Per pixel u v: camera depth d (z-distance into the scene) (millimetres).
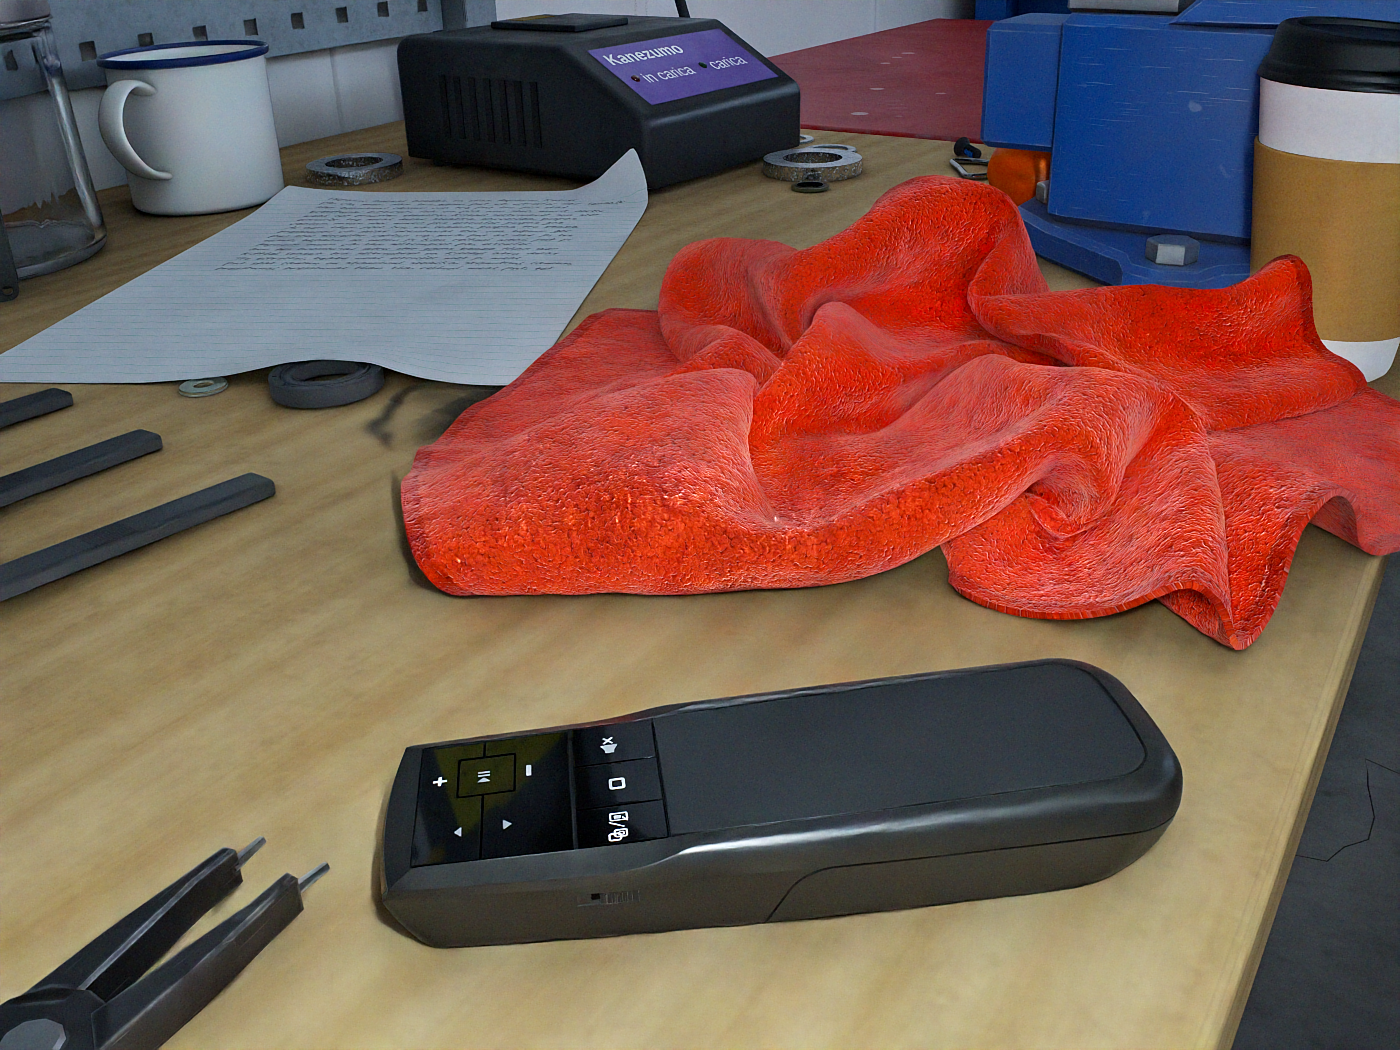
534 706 260
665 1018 187
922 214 396
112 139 616
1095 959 195
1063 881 205
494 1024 187
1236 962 194
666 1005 189
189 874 204
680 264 470
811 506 325
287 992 193
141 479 366
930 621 285
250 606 299
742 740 216
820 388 355
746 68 738
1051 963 194
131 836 226
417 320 491
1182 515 279
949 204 399
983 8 1707
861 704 223
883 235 392
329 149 829
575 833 201
